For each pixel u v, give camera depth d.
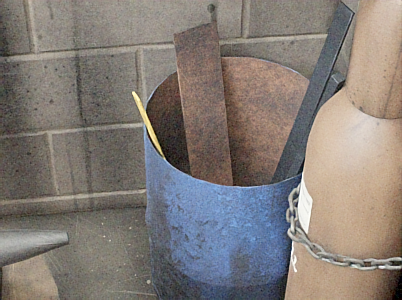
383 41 0.982
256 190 1.413
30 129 1.766
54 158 1.834
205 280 1.595
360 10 1.002
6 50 1.613
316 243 1.222
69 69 1.667
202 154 1.714
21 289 1.182
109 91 1.720
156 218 1.596
